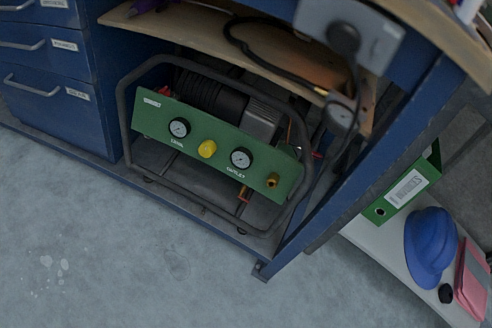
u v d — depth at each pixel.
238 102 0.633
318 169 0.921
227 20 0.459
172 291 0.964
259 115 0.625
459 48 0.121
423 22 0.133
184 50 0.864
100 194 1.069
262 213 0.874
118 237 1.021
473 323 0.645
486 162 0.500
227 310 0.940
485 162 0.504
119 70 0.654
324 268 0.961
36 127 0.988
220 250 0.994
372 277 0.941
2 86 0.797
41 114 0.846
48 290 0.981
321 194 1.041
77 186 1.083
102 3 0.452
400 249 0.742
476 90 0.207
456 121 0.512
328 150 1.036
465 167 0.592
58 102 0.742
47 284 0.987
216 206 0.849
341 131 0.353
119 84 0.606
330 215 0.533
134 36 0.609
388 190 0.634
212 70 0.515
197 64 0.521
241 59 0.418
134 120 0.725
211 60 1.001
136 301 0.960
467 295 0.629
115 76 0.657
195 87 0.657
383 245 0.749
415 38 0.176
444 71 0.170
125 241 1.016
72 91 0.665
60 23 0.467
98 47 0.538
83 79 0.606
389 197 0.649
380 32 0.185
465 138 0.522
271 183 0.627
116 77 0.663
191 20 0.459
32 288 0.985
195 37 0.439
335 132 0.362
